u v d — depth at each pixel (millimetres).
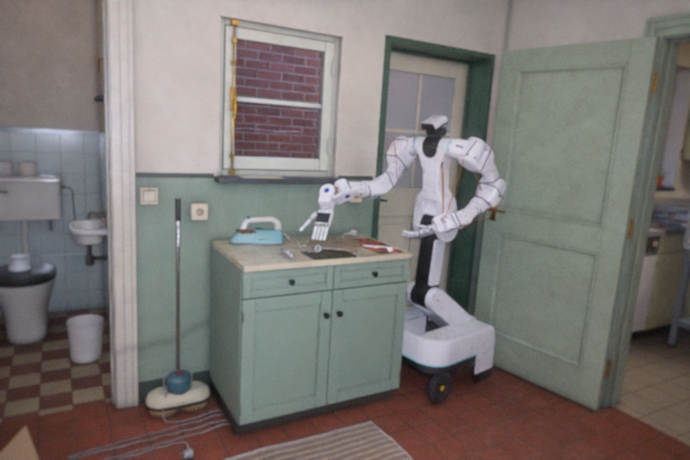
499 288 3302
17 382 2797
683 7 2476
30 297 3166
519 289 3186
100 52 3453
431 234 2876
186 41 2451
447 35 3201
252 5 2573
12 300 3128
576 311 2912
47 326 3567
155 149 2472
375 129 3068
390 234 3533
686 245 3776
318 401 2574
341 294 2522
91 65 3655
